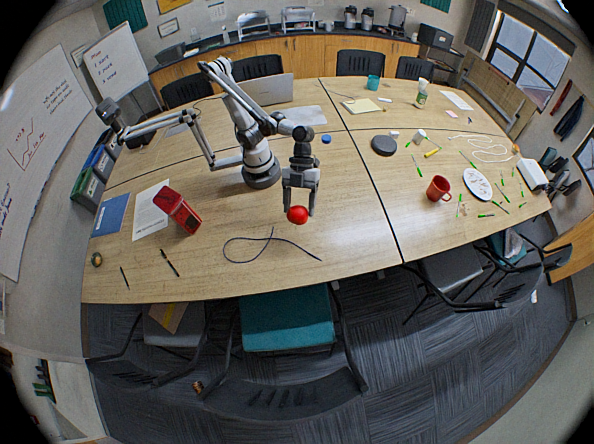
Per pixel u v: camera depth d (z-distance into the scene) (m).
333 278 0.636
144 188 0.829
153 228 0.723
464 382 0.938
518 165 0.858
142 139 0.948
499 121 1.815
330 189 0.787
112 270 0.635
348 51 1.328
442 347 1.098
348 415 0.936
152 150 0.962
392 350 1.128
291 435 0.870
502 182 0.816
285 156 0.871
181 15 1.309
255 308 0.847
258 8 1.571
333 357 1.130
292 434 0.874
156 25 1.267
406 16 1.733
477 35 1.522
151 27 1.255
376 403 0.964
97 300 0.566
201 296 0.608
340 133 0.940
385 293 1.306
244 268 0.653
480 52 1.697
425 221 0.719
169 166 0.884
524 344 0.952
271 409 0.405
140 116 2.411
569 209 1.080
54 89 0.542
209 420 0.886
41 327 0.470
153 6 0.982
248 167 0.713
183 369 0.511
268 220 0.731
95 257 0.610
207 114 1.077
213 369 1.076
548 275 1.168
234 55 1.804
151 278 0.629
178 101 1.350
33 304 0.459
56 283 0.823
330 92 1.138
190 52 1.599
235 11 1.531
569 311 0.916
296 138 0.494
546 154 1.123
